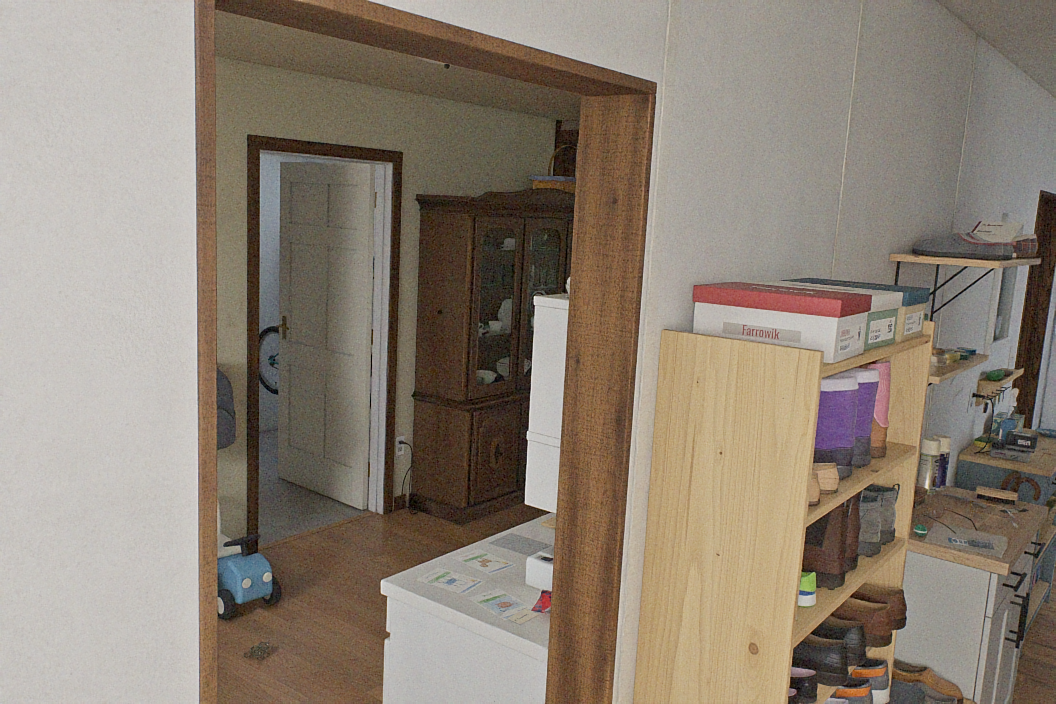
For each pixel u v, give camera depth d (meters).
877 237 2.693
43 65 0.781
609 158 1.626
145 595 0.930
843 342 1.642
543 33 1.314
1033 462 3.963
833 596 1.837
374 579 4.449
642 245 1.613
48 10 0.779
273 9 1.023
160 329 0.902
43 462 0.829
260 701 3.335
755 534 1.639
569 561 1.770
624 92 1.570
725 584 1.686
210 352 0.946
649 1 1.526
